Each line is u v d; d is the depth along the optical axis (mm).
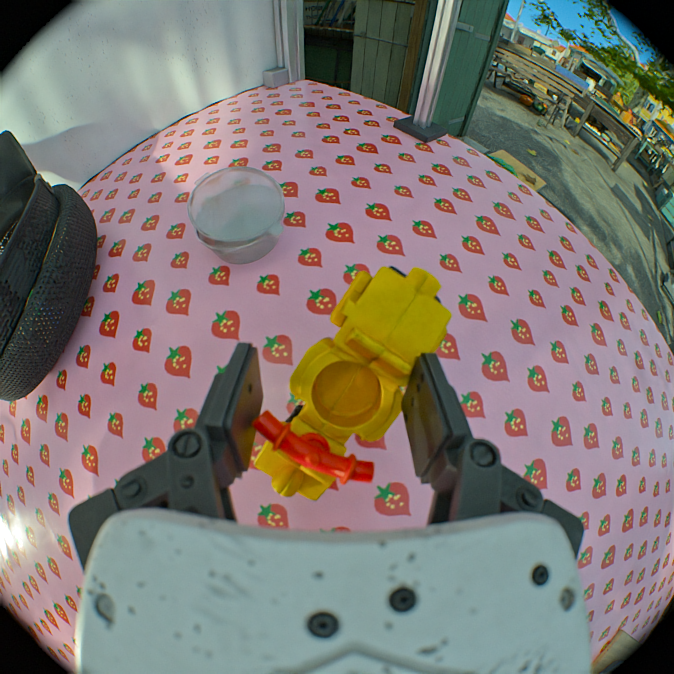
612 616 88
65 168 244
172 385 189
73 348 194
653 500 143
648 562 108
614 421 184
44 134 168
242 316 211
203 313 211
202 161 291
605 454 172
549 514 57
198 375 193
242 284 222
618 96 2146
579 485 164
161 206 260
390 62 1168
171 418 180
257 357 102
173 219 251
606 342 216
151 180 281
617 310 233
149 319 208
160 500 56
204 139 315
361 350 109
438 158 303
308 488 120
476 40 953
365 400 135
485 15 747
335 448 115
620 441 176
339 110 348
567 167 2015
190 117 355
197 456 62
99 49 133
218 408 73
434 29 175
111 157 306
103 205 268
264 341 204
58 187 175
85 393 180
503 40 2062
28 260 120
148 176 285
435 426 81
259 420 92
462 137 1911
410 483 171
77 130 215
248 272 226
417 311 111
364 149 301
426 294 110
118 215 258
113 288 219
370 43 1112
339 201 260
